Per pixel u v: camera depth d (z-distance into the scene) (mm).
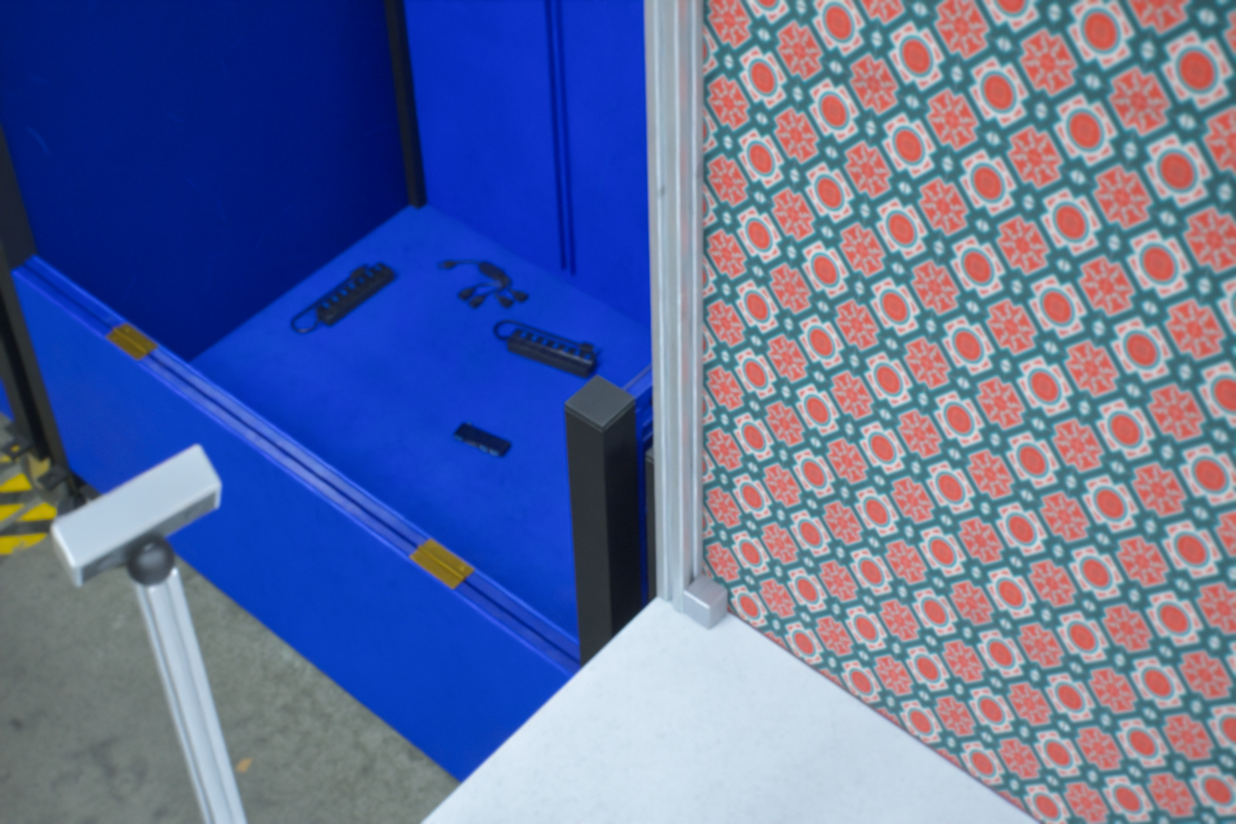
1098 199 1008
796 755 1391
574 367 2757
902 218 1128
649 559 1655
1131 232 1003
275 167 2812
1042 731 1281
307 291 2949
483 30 2757
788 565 1406
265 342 2858
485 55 2785
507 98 2802
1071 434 1115
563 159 2757
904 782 1368
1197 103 929
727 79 1180
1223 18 893
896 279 1159
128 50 2485
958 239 1102
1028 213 1051
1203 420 1032
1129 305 1030
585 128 2703
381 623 2154
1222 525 1061
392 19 2870
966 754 1361
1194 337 1007
